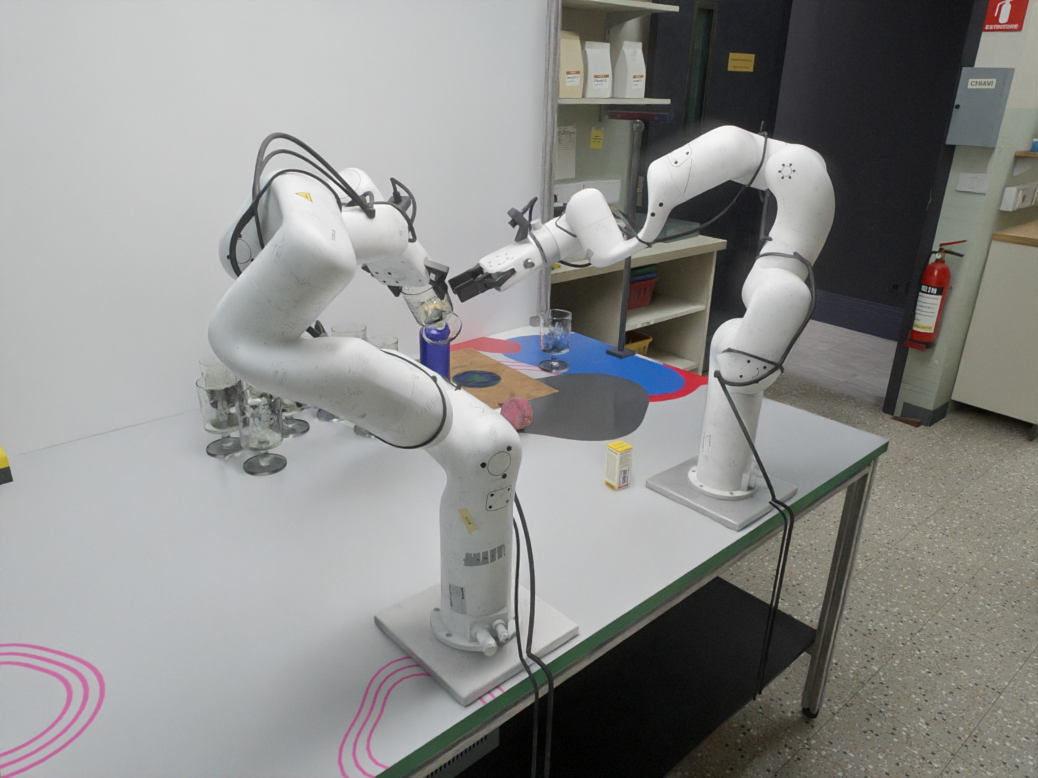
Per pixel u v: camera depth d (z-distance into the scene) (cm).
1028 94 315.4
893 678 204.7
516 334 224.7
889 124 453.3
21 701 90.3
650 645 180.9
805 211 116.2
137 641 100.2
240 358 74.9
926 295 333.6
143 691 92.2
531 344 216.6
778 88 389.6
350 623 104.5
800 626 188.6
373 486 139.5
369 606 108.0
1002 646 217.6
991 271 341.4
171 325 160.0
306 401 77.3
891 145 455.2
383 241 102.2
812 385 404.3
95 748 84.3
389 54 175.4
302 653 98.9
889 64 445.7
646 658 176.8
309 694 92.4
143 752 84.0
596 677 170.8
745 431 118.6
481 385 186.4
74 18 133.0
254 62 155.7
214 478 140.9
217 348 76.0
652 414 172.9
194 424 162.1
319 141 170.2
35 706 89.6
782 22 373.1
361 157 178.3
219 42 150.1
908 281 466.0
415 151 187.8
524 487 140.6
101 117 140.2
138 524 126.0
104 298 149.7
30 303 141.3
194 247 158.5
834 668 207.7
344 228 81.0
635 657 177.0
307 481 140.7
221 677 94.6
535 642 99.7
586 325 296.3
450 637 98.7
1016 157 328.4
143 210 149.7
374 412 79.7
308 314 76.4
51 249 141.0
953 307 337.9
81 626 102.7
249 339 75.5
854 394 393.9
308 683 94.1
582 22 301.0
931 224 336.0
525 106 207.1
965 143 313.3
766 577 245.4
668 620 189.5
